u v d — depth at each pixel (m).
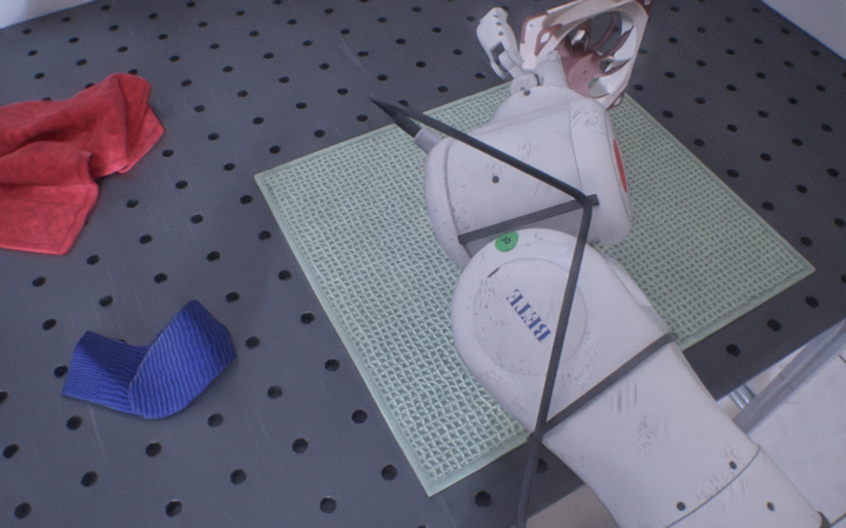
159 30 0.798
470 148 0.336
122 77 0.683
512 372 0.300
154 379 0.511
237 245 0.605
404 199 0.638
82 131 0.657
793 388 1.038
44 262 0.590
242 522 0.461
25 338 0.544
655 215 0.632
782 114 0.727
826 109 0.734
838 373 1.436
